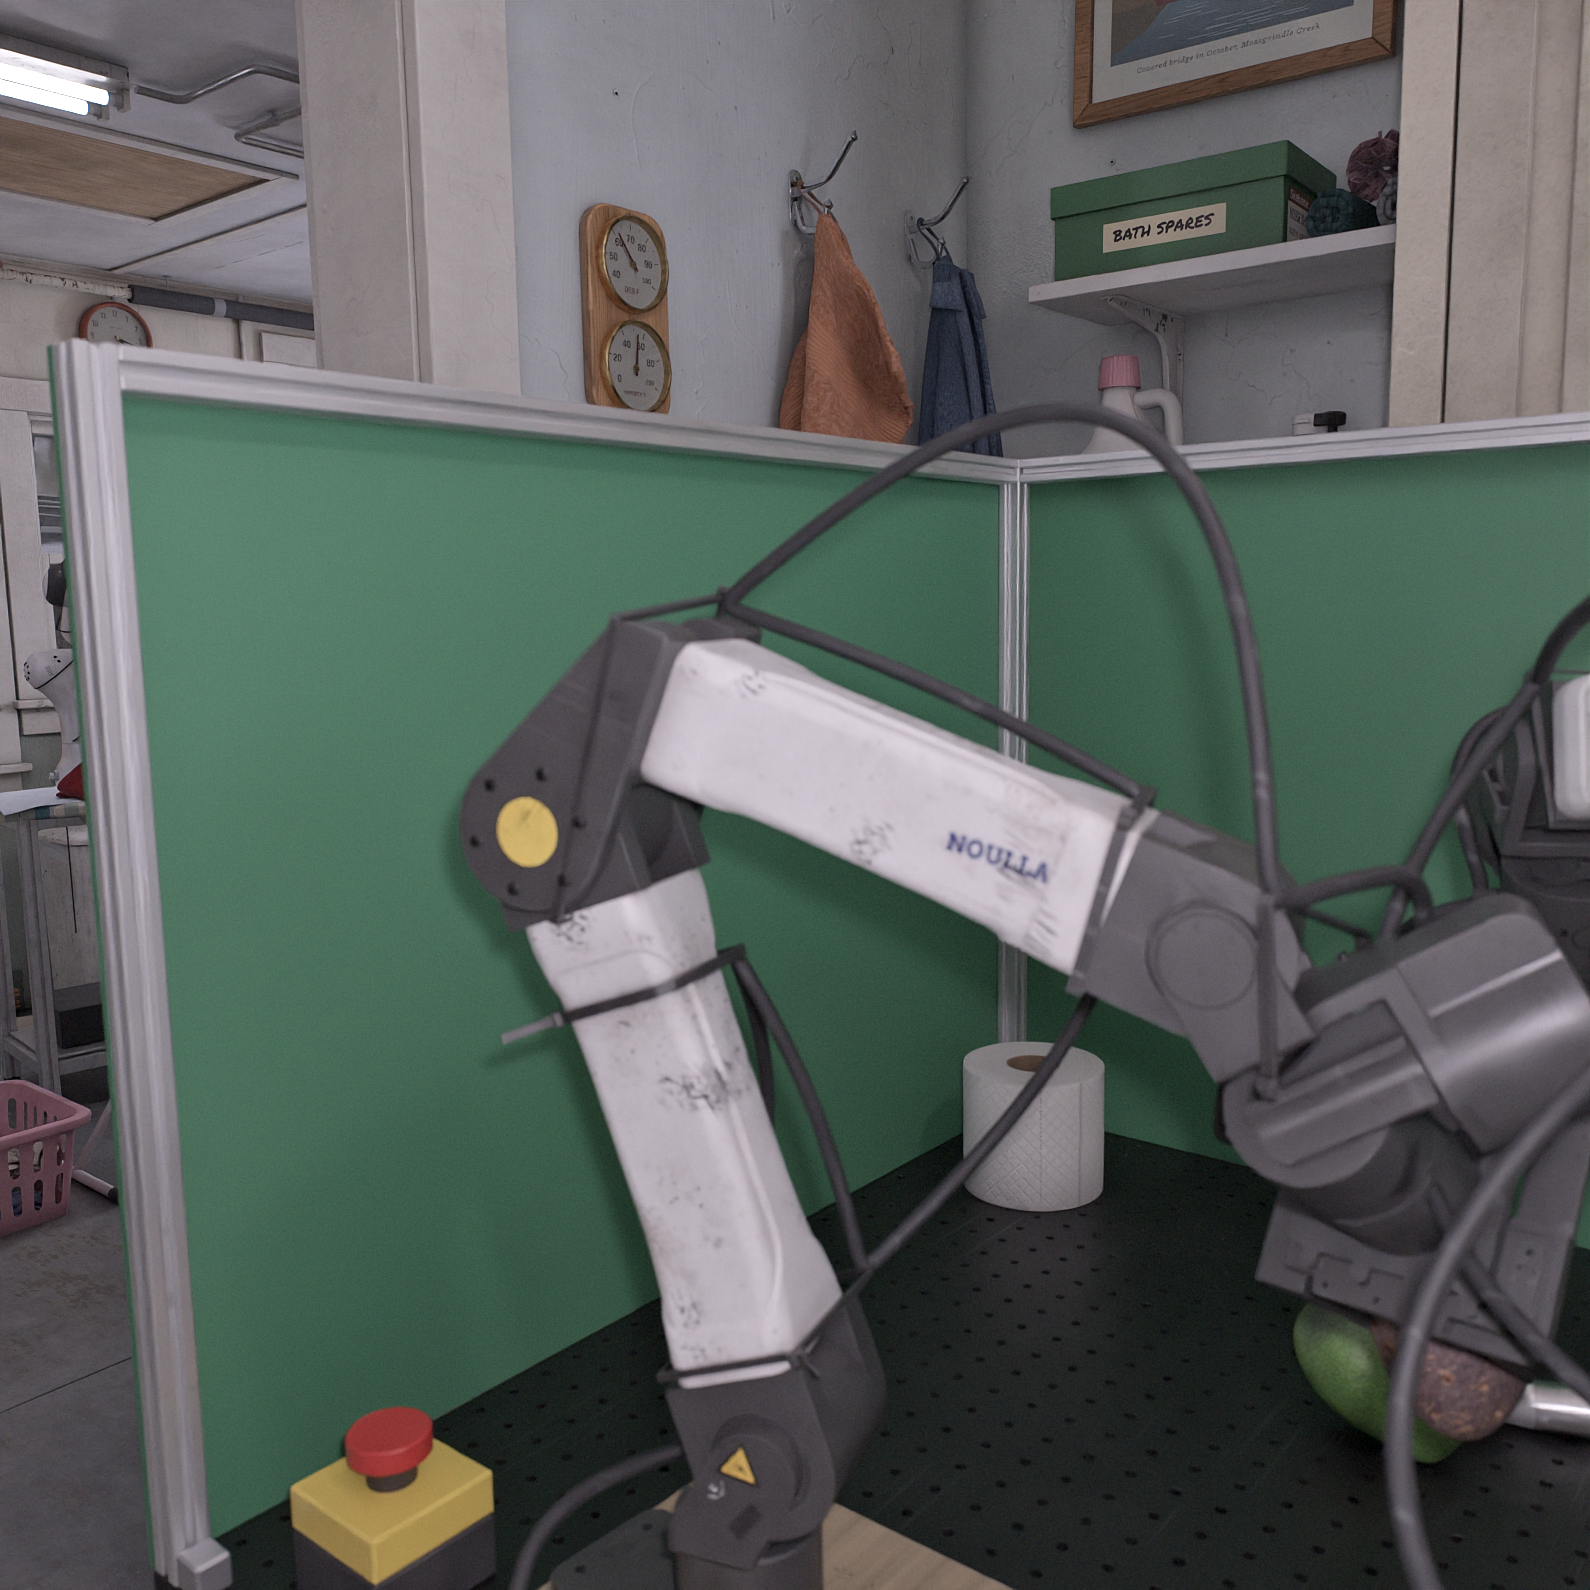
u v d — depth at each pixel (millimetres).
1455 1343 531
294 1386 753
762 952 1026
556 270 1372
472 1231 839
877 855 517
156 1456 688
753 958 1019
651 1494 755
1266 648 1114
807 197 1606
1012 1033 1280
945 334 1752
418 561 775
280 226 4161
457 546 794
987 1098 1101
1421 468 1027
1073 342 1831
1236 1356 882
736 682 523
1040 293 1633
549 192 1358
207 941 697
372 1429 680
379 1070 780
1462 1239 384
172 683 674
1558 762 567
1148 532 1164
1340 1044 476
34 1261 2834
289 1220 744
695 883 592
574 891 540
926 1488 756
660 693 525
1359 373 1615
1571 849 609
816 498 1035
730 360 1570
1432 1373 579
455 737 803
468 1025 825
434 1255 818
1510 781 607
